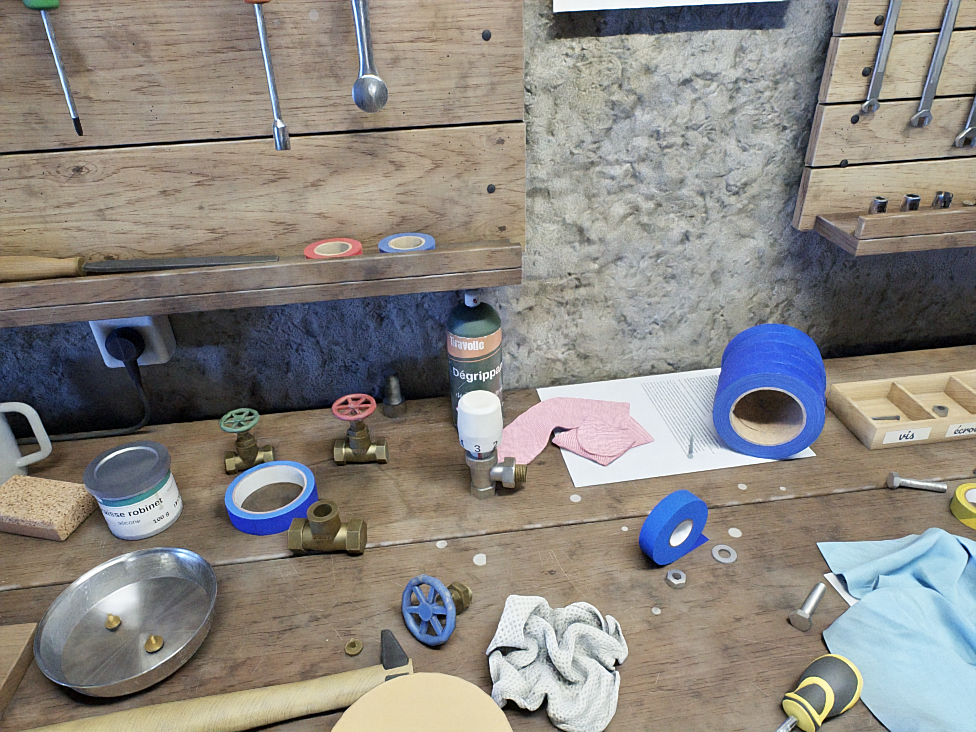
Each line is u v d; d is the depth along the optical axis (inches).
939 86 30.05
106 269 28.61
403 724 16.64
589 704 21.30
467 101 27.91
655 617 24.64
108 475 27.98
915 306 38.93
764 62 30.68
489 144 28.93
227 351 34.62
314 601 25.77
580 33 29.07
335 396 36.98
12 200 27.73
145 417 33.92
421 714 16.84
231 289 27.22
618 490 30.43
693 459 31.97
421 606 23.74
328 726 21.57
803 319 38.15
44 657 22.53
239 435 31.39
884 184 32.22
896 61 29.23
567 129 31.08
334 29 25.93
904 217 29.30
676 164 32.62
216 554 27.98
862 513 28.71
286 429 35.22
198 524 29.50
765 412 33.48
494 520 29.10
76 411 35.38
